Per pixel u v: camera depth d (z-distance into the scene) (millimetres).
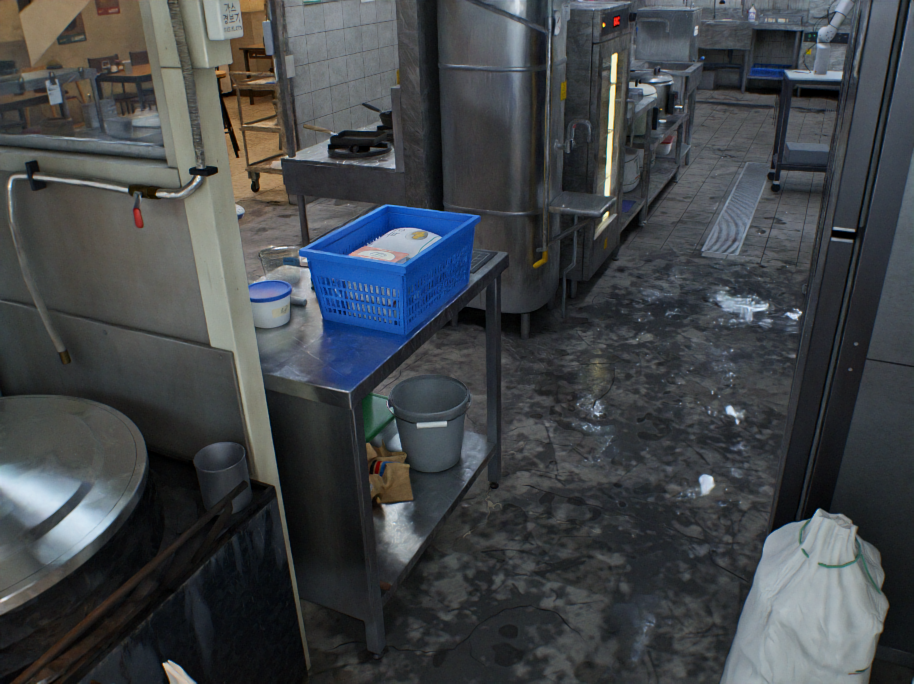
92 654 1242
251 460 1658
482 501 2635
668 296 4143
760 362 3461
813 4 9630
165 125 1380
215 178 1402
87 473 1377
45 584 1186
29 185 1612
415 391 2552
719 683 1946
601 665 2010
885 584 1759
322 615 2190
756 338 3675
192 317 1562
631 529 2487
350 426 1685
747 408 3119
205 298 1514
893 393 1572
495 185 3394
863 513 1710
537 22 3088
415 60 3273
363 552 1846
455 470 2472
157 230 1501
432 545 2444
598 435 2975
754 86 10403
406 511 2295
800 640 1414
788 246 4794
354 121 6239
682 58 6345
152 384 1689
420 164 3473
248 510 1570
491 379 2497
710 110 8899
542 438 2967
